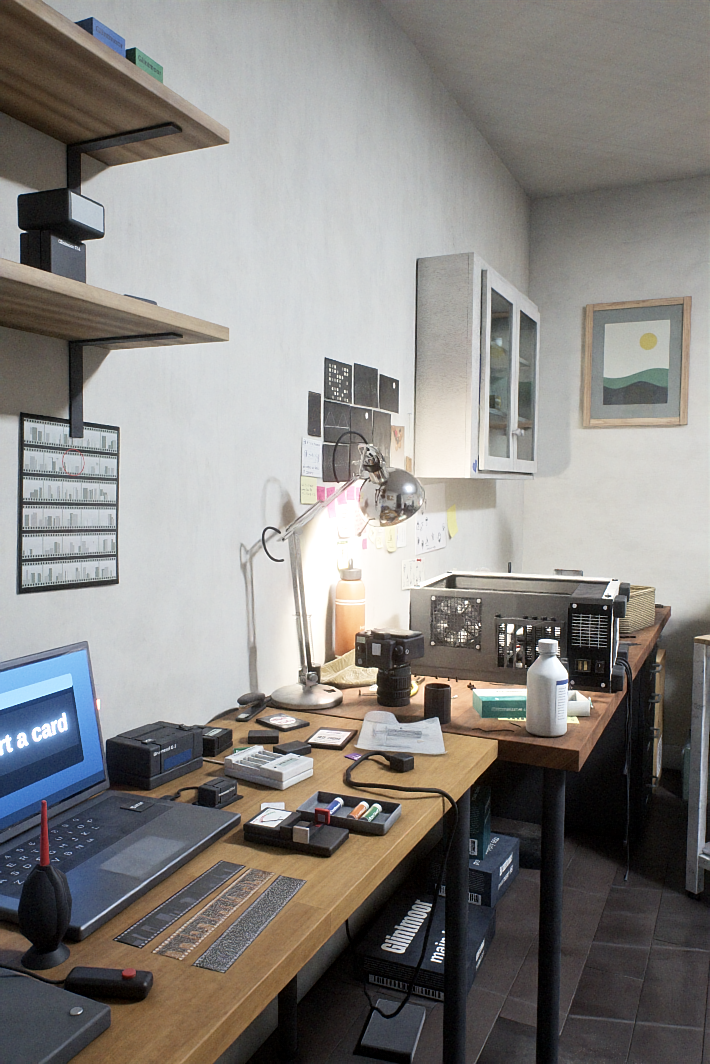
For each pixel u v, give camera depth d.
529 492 3.723
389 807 1.127
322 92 1.893
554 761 1.417
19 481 1.144
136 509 1.365
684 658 3.479
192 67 1.459
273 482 1.757
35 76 0.996
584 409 3.577
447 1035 1.442
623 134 2.966
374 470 1.750
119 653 1.340
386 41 2.203
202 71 1.485
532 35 2.319
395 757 1.297
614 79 2.565
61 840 0.998
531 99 2.704
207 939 0.813
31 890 0.758
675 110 2.773
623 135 2.975
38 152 1.154
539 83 2.596
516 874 2.533
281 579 1.801
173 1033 0.674
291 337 1.804
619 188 3.495
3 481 1.119
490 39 2.342
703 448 3.407
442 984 1.912
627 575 3.561
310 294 1.875
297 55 1.786
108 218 1.283
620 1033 1.814
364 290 2.133
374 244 2.179
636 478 3.525
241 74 1.596
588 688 1.800
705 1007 1.909
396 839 1.046
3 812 0.993
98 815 1.074
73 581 1.238
